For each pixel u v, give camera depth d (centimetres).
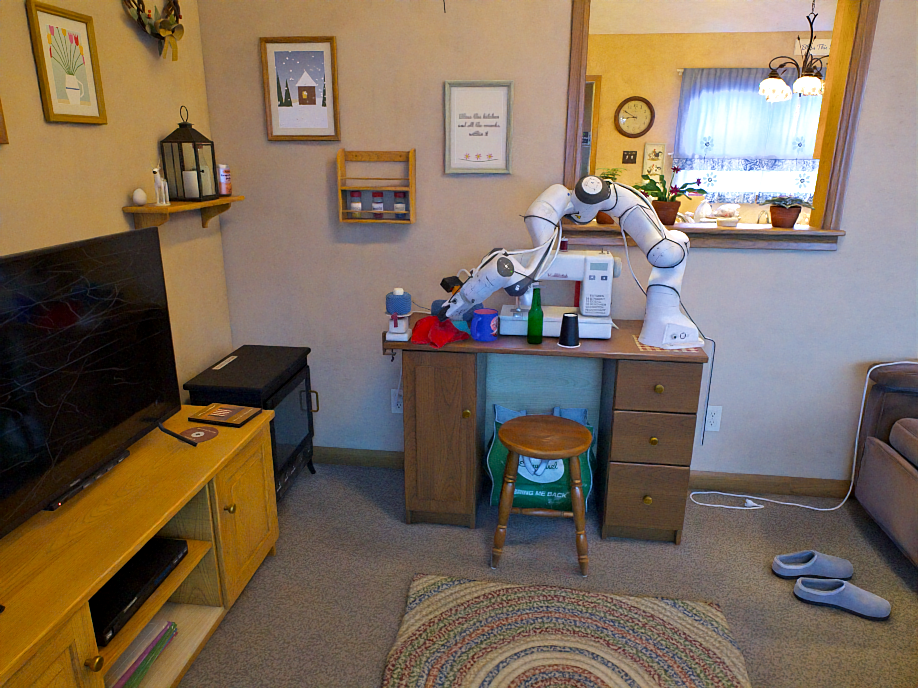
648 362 219.9
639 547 239.5
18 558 139.4
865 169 236.7
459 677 179.1
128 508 158.9
